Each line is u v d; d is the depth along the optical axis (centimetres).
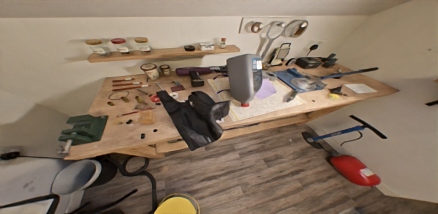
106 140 43.6
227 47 69.4
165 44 63.7
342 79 79.6
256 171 104.8
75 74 66.7
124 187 93.7
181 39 63.3
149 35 57.9
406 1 65.3
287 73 79.8
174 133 46.6
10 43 48.3
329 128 121.4
